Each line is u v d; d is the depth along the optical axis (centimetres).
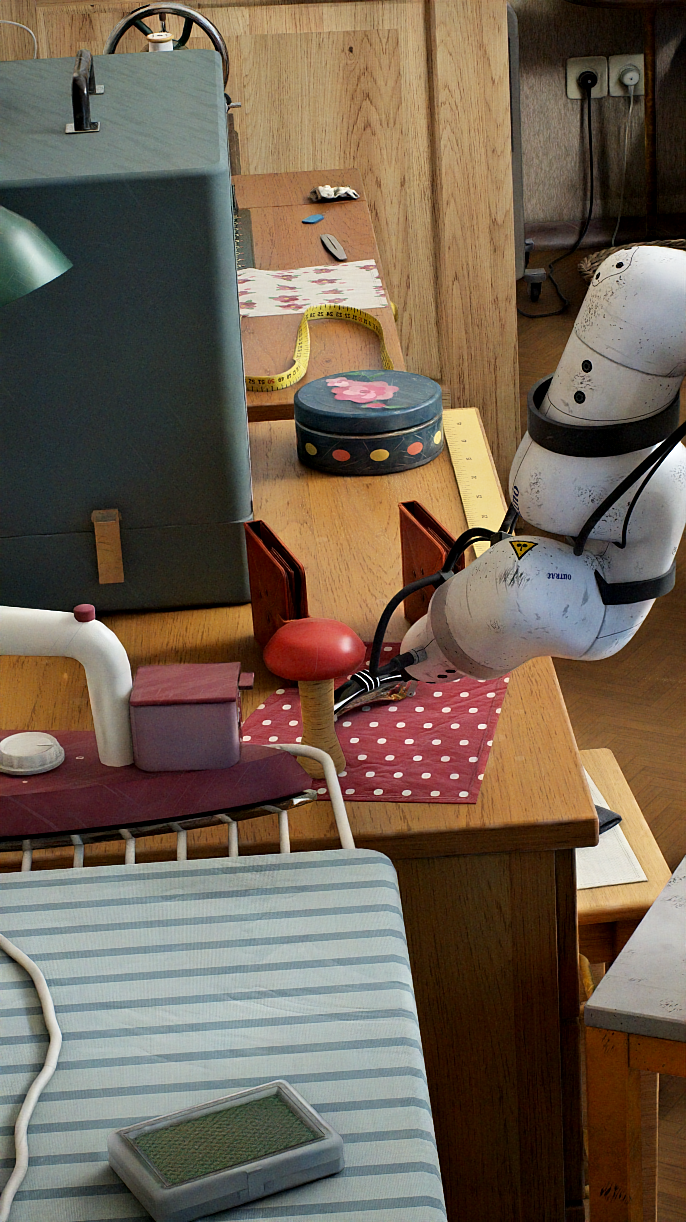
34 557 238.1
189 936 168.6
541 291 585.6
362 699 219.8
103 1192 145.0
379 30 435.2
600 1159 198.2
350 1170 145.6
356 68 437.5
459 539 205.9
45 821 180.9
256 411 288.7
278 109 440.5
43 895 174.2
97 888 174.7
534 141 606.2
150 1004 161.7
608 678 410.5
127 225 228.2
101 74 260.8
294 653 205.0
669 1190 294.4
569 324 564.3
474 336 451.8
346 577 245.2
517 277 564.6
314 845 201.8
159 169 227.5
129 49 438.3
